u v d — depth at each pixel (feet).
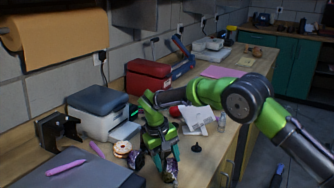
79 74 3.736
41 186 2.272
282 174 7.439
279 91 11.989
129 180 2.439
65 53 2.892
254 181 7.110
